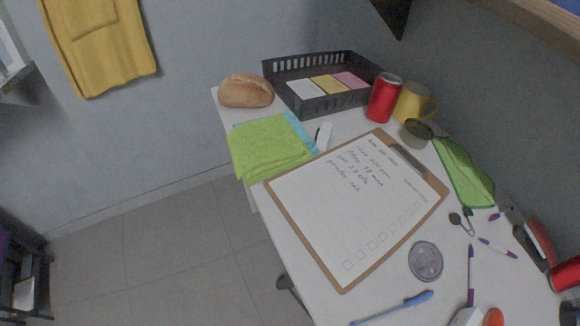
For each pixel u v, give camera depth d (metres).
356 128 0.466
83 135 0.655
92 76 0.511
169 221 1.081
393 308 0.229
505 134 0.326
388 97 0.407
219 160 1.194
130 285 0.817
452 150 0.415
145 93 0.708
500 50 0.266
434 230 0.304
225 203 1.178
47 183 0.654
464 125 0.427
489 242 0.269
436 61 0.434
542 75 0.198
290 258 0.280
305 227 0.308
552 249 0.196
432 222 0.314
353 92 0.467
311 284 0.256
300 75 0.623
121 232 1.002
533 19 0.092
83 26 0.385
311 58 0.624
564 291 0.164
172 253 0.963
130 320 0.700
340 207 0.331
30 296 0.491
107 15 0.405
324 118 0.486
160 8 0.511
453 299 0.225
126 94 0.664
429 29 0.407
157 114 0.802
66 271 0.768
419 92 0.466
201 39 0.670
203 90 0.836
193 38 0.652
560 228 0.209
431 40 0.418
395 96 0.403
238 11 0.650
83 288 0.737
